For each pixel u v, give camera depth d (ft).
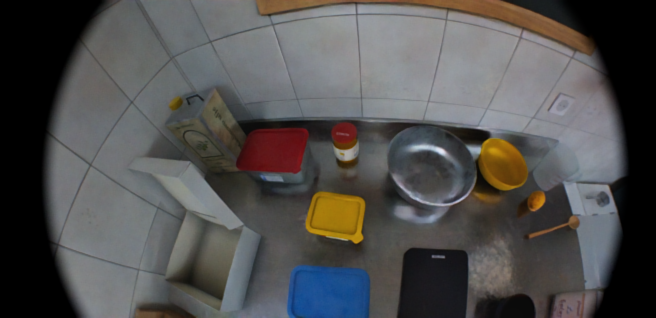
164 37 1.286
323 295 1.270
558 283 1.085
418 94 1.737
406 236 1.628
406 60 1.455
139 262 1.285
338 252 1.639
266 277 1.590
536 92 1.294
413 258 1.476
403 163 1.942
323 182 1.986
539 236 1.365
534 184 1.630
